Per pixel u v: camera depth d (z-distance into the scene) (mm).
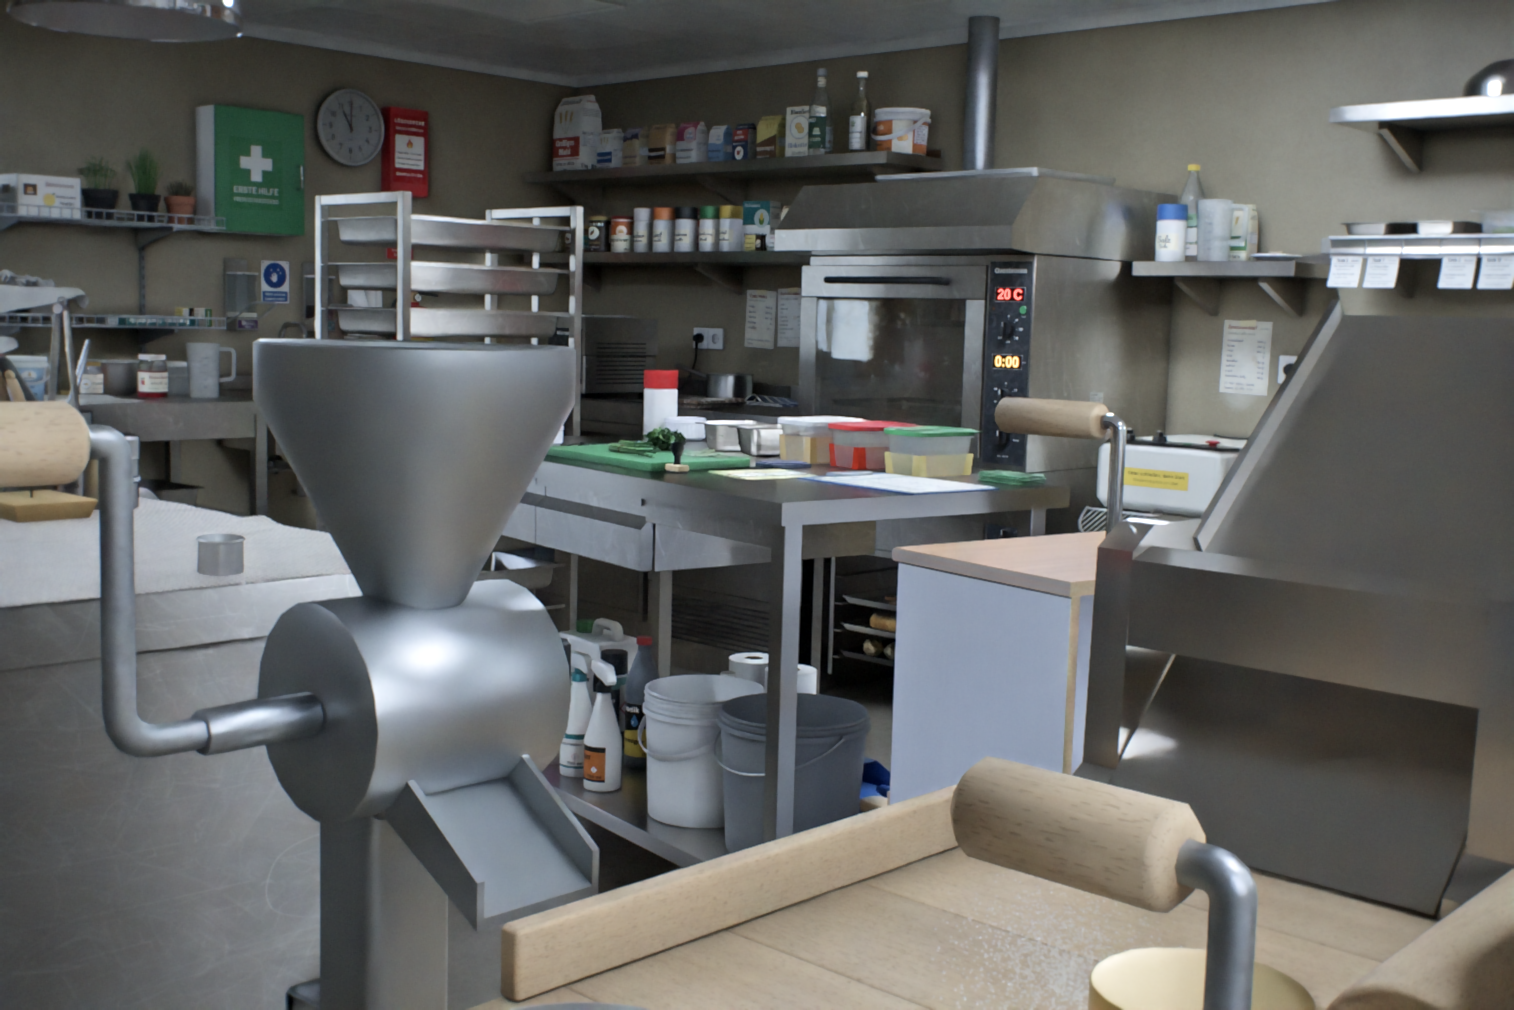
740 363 6310
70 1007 1776
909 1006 752
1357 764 965
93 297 5472
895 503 2929
